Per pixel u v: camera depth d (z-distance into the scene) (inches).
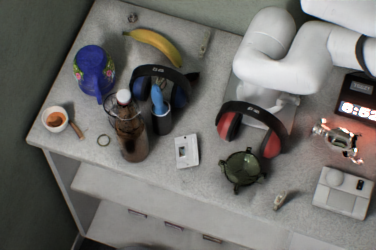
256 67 62.54
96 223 102.54
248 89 72.09
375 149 72.62
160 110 70.09
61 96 76.14
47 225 90.01
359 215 68.68
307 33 62.24
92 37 79.06
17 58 67.83
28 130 75.40
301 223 69.65
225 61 77.33
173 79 70.87
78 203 94.00
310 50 61.24
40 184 83.43
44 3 69.83
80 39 78.99
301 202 70.53
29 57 70.27
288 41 64.57
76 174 89.23
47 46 73.57
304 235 71.25
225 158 72.68
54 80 78.04
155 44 77.38
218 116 70.53
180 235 101.46
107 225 102.37
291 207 70.35
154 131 74.02
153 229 101.94
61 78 77.04
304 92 62.39
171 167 72.45
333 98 75.13
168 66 77.27
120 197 87.82
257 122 73.85
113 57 77.93
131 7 80.54
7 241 79.09
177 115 74.83
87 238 106.12
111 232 101.93
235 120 70.71
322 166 72.03
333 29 61.88
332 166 72.00
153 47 78.31
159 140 73.71
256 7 73.67
